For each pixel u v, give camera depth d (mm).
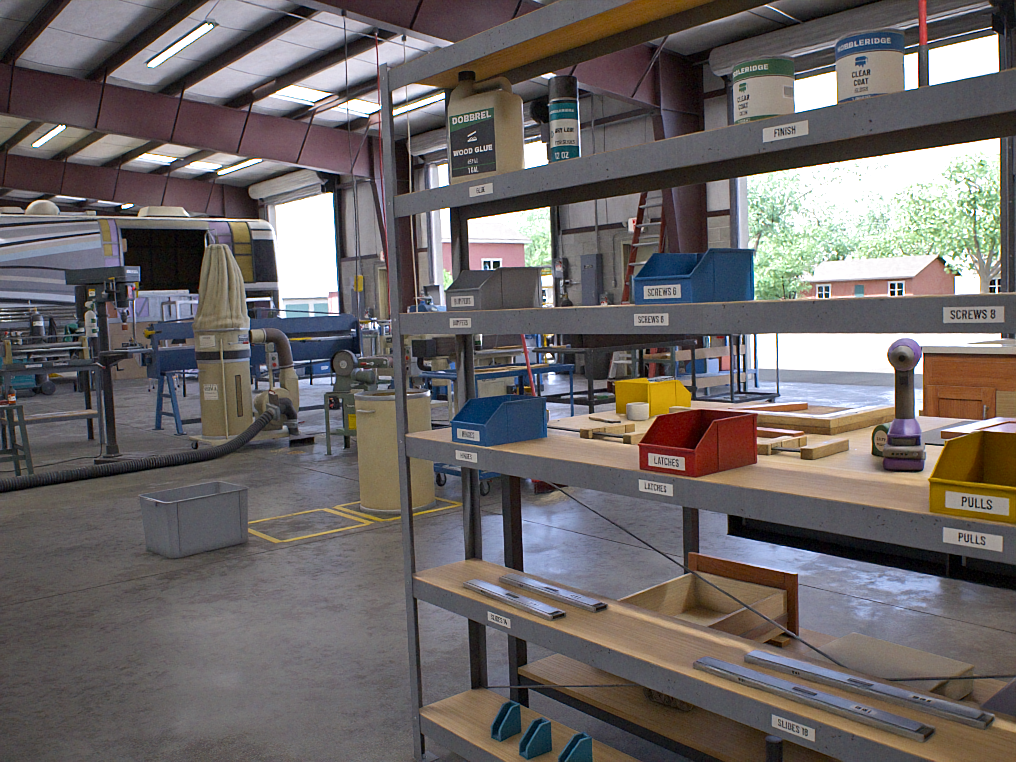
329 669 3194
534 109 15708
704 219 13709
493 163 2185
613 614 2106
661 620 2052
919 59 2255
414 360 8864
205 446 8839
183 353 10145
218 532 4904
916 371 13792
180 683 3110
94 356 16370
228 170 22214
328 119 18146
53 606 4002
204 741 2674
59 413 9308
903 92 1331
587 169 1839
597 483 1892
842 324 1439
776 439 2076
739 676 1700
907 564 1786
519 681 2647
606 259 15338
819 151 1697
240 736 2700
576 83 1996
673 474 1746
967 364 3789
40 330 15979
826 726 1518
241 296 8496
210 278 8324
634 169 1744
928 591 3742
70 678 3179
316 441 8890
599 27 2004
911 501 1438
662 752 2509
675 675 1769
